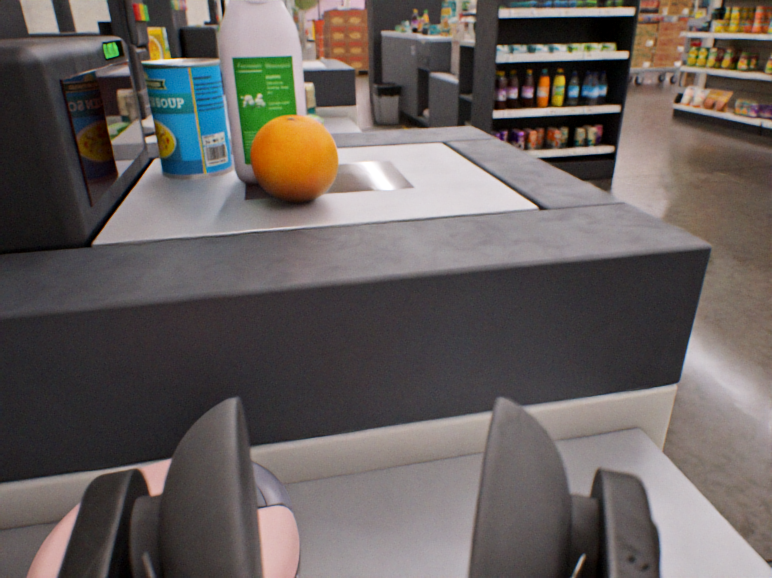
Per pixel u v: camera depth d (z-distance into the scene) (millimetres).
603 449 443
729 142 4873
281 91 536
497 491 75
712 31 5572
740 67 5259
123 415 366
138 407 366
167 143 583
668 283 413
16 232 410
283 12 518
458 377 409
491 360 409
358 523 381
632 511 78
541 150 3736
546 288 393
